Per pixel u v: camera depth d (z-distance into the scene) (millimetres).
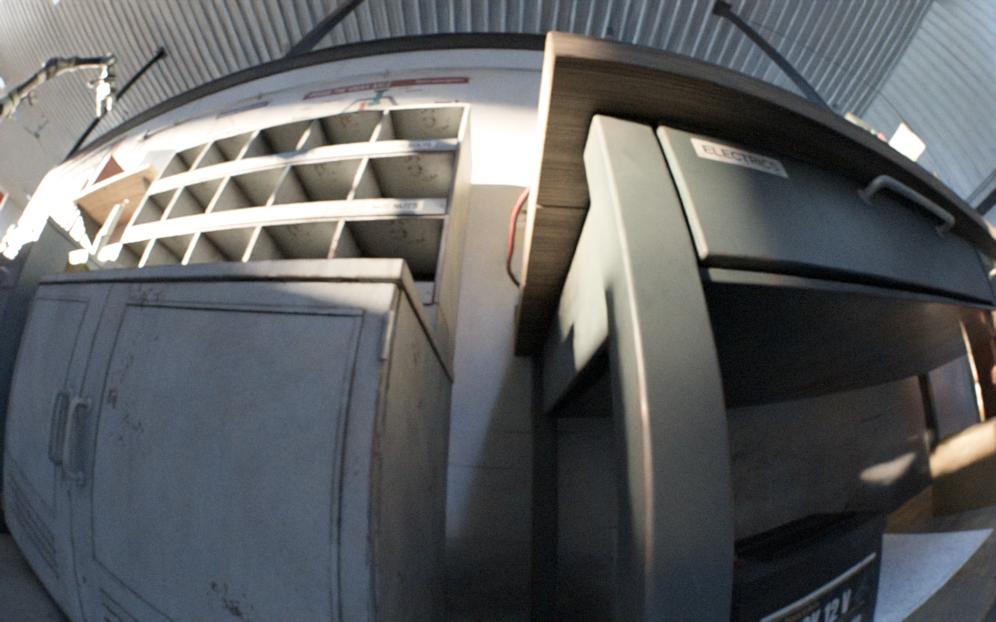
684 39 3685
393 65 1517
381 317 345
